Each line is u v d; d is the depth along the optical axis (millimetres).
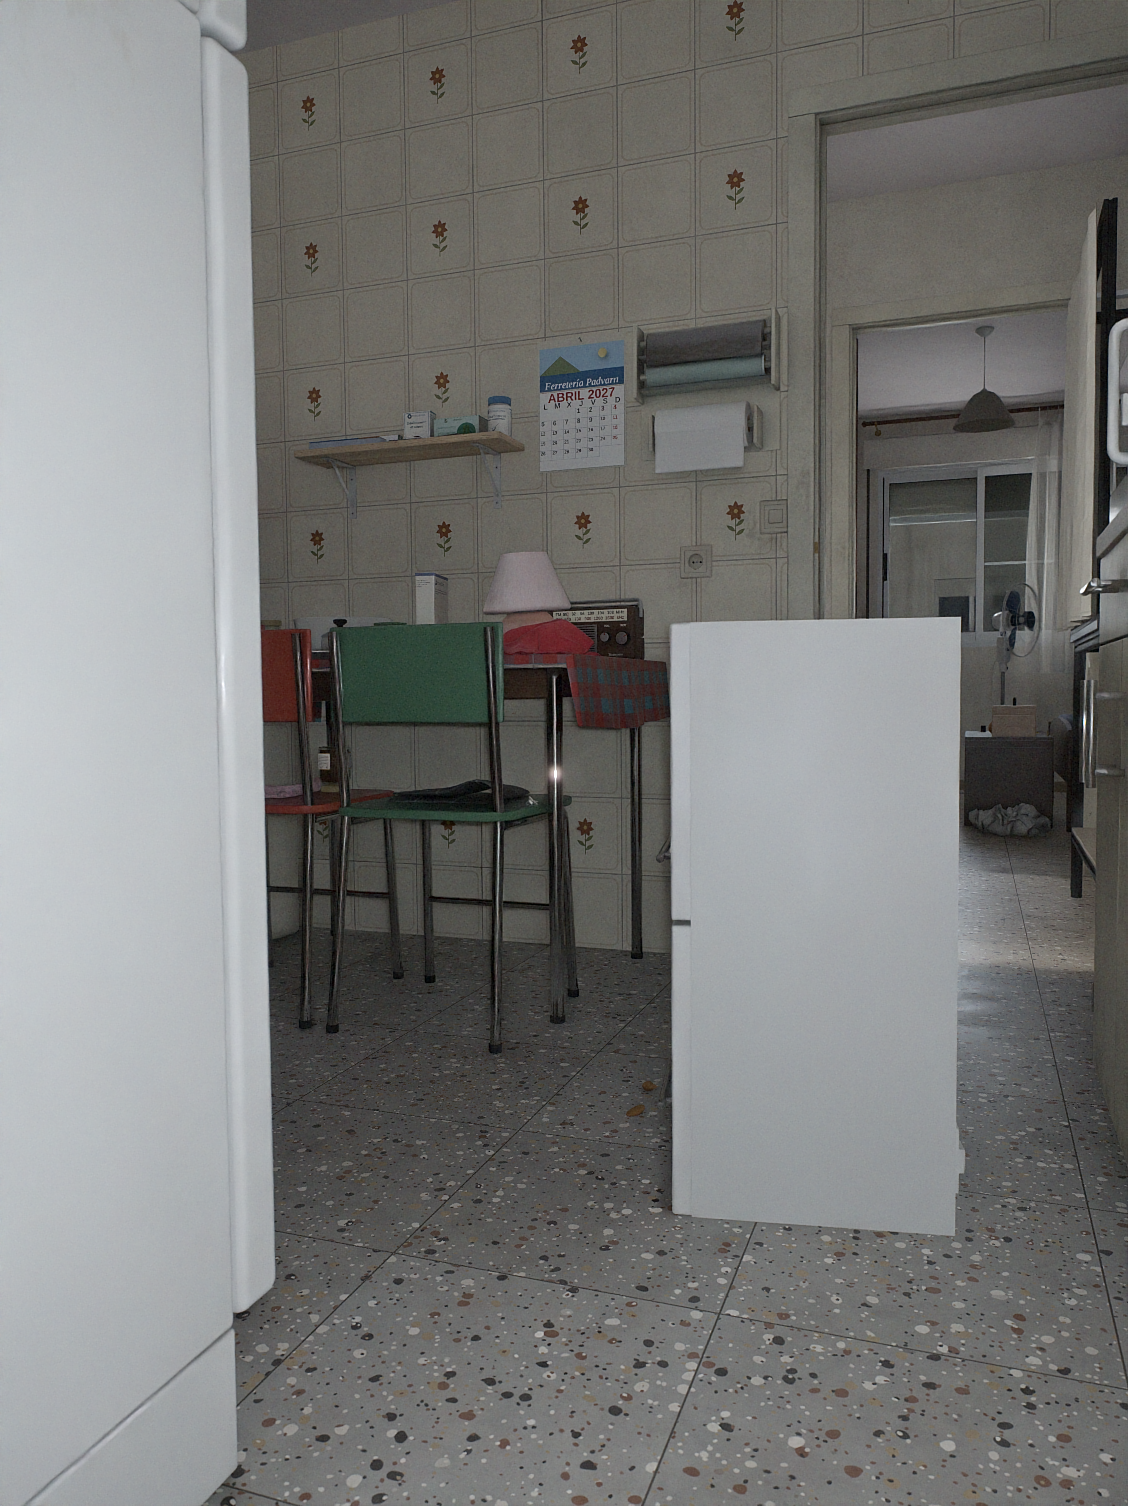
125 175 782
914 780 1357
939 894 1359
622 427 2838
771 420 2709
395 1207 1469
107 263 766
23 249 698
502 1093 1883
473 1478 961
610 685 2374
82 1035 751
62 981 734
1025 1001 2407
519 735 2987
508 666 2220
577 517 2899
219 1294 892
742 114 2701
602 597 2887
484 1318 1206
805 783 1380
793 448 2689
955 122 3594
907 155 3813
